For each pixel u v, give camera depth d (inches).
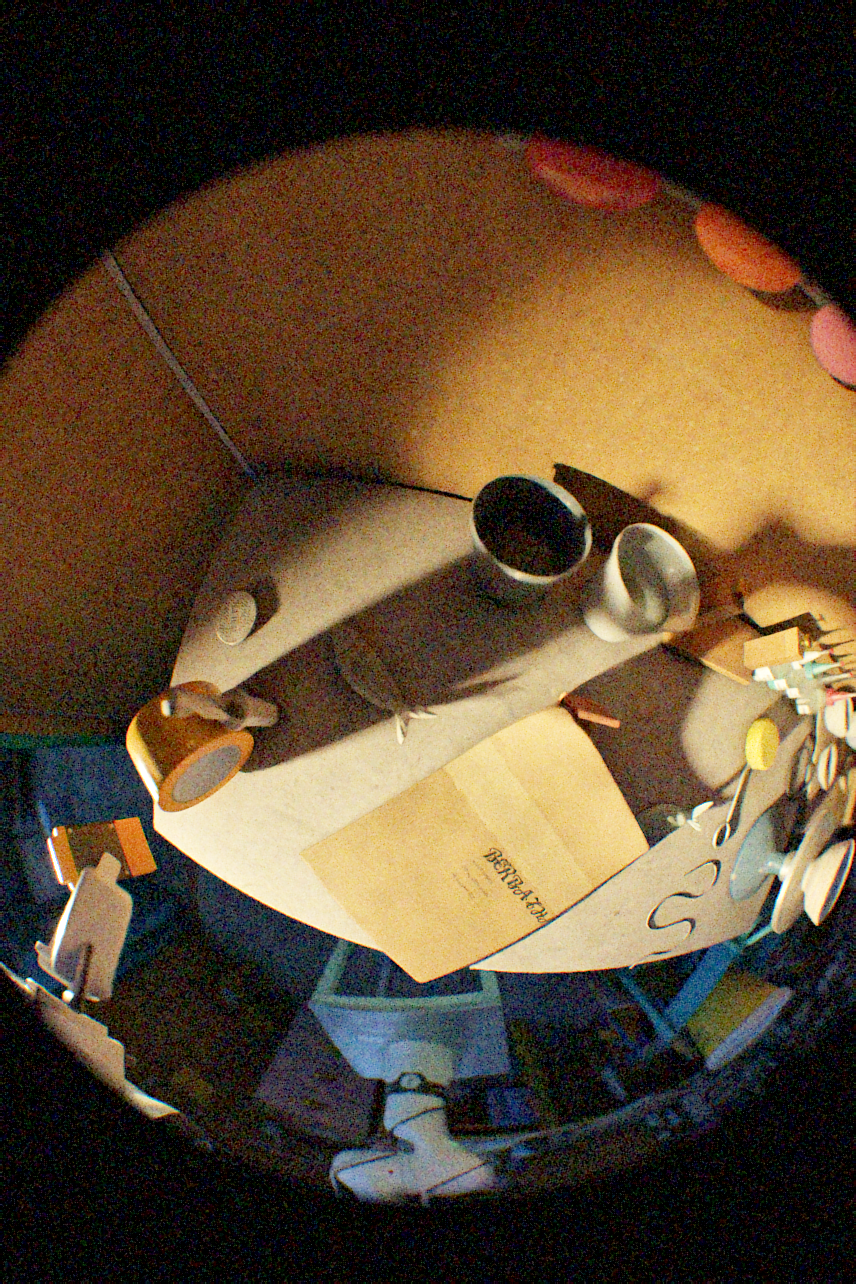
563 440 7.57
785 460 3.47
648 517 9.18
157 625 17.36
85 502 6.14
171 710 5.20
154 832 37.54
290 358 5.77
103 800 37.52
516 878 9.70
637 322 2.87
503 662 11.01
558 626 11.22
